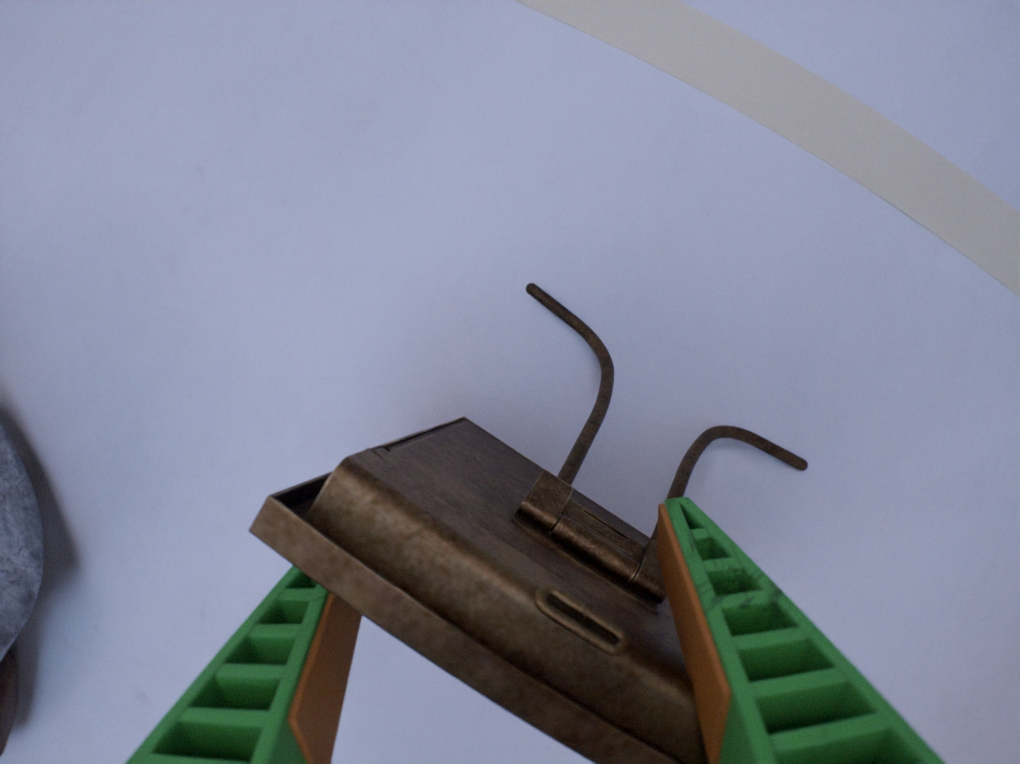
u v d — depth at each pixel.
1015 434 0.168
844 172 0.175
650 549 0.124
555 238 0.187
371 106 0.194
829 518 0.177
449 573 0.095
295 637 0.091
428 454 0.128
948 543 0.172
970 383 0.171
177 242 0.203
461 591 0.095
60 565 0.211
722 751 0.078
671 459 0.183
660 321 0.183
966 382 0.171
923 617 0.172
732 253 0.180
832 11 0.175
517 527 0.117
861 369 0.175
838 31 0.175
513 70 0.188
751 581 0.093
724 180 0.180
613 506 0.185
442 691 0.192
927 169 0.171
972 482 0.170
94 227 0.208
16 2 0.215
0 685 0.185
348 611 0.106
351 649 0.105
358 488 0.097
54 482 0.211
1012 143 0.167
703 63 0.180
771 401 0.179
